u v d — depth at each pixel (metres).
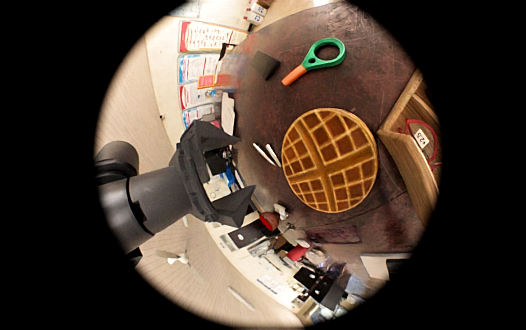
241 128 0.390
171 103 1.140
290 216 0.286
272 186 0.321
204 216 0.051
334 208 0.106
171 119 1.475
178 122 1.781
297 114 0.161
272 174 0.297
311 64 0.077
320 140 0.108
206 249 1.151
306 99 0.132
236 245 2.383
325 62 0.058
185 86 1.091
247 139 0.370
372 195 0.062
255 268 1.558
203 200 0.052
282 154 0.175
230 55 0.291
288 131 0.146
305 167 0.142
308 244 0.233
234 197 0.113
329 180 0.108
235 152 0.572
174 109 1.362
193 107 1.800
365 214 0.068
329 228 0.147
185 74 0.812
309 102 0.130
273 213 0.373
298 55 0.086
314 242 0.177
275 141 0.239
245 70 0.233
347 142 0.076
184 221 1.197
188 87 1.189
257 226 3.385
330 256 0.127
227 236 2.491
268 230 0.875
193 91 1.408
